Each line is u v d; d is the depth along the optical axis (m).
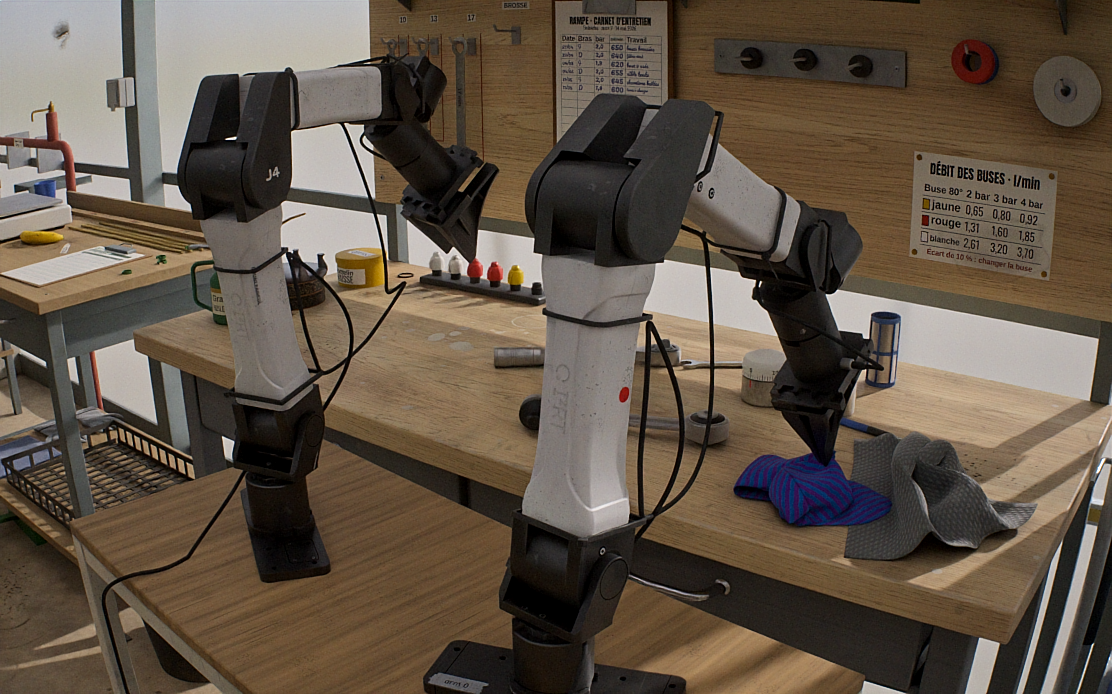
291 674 0.815
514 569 0.777
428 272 1.989
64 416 2.075
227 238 0.929
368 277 1.888
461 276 1.908
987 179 1.295
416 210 1.240
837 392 0.965
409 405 1.340
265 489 1.008
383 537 1.051
